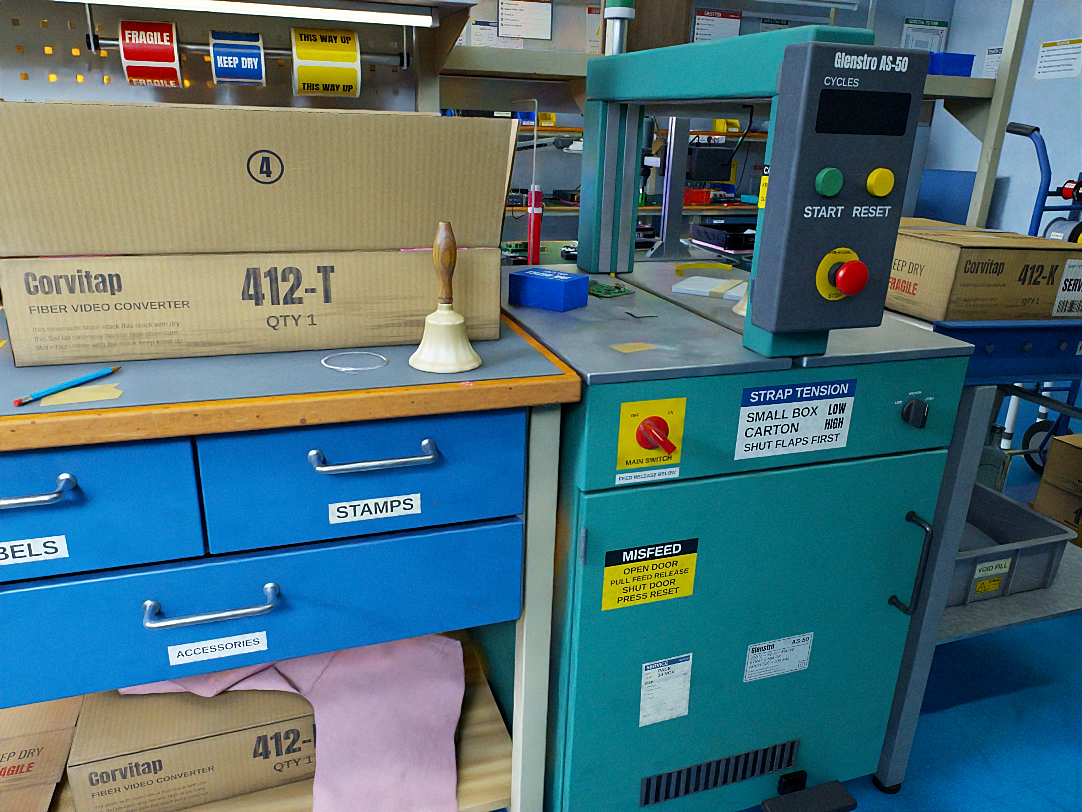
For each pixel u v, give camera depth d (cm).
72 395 76.7
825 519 108.0
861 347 103.3
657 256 203.3
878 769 142.5
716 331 108.8
